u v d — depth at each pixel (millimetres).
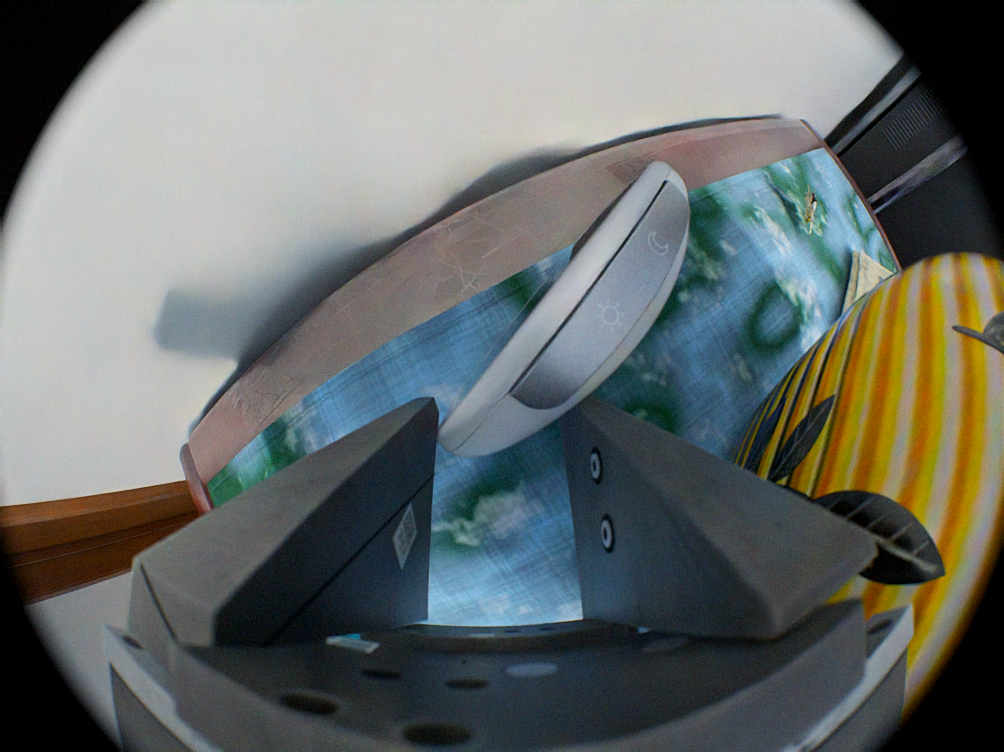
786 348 148
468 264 166
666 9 64
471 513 155
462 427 75
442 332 163
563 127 171
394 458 63
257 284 156
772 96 154
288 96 66
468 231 167
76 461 79
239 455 168
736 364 149
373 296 168
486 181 199
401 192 168
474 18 68
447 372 161
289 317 210
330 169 120
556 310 68
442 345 162
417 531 73
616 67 119
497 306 161
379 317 167
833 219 147
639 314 67
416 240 170
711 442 148
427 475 90
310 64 58
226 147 67
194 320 134
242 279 143
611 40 95
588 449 69
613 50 103
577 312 66
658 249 67
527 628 56
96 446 102
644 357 154
